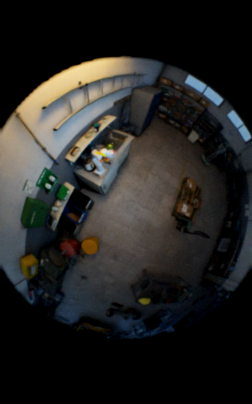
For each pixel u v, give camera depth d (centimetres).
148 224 257.4
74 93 46.7
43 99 22.8
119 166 253.0
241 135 97.7
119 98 122.9
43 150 74.9
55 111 49.6
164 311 199.4
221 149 190.8
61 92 32.0
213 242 271.3
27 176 67.6
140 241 249.2
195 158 310.6
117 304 200.3
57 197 157.6
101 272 225.1
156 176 278.1
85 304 185.4
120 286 221.5
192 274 244.2
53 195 142.8
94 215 247.6
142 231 253.4
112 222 249.7
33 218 87.3
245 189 200.6
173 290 147.0
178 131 325.0
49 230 164.8
